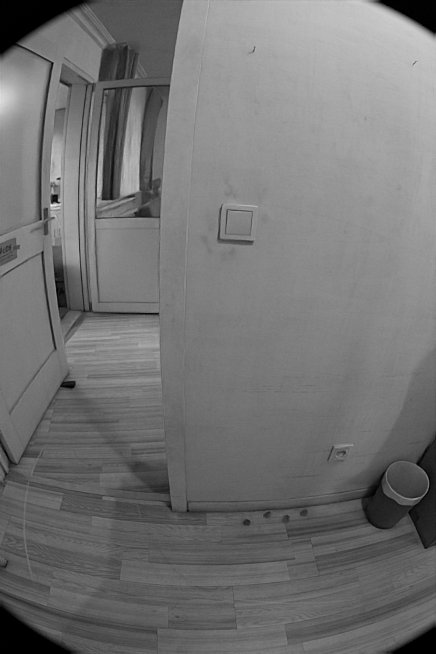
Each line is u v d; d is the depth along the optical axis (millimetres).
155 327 2649
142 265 2665
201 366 874
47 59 939
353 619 723
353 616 736
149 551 991
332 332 858
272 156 641
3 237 1089
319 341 867
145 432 1591
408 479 1147
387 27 456
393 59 509
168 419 935
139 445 1504
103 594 775
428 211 712
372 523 1125
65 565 842
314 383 932
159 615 743
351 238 741
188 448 1018
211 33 483
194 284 768
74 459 1345
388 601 767
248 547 1054
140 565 926
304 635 687
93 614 686
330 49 508
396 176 668
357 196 692
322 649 622
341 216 714
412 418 1063
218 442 1014
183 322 796
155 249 2616
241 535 1105
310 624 729
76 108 1989
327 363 903
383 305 832
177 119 575
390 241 748
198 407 939
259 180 666
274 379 913
